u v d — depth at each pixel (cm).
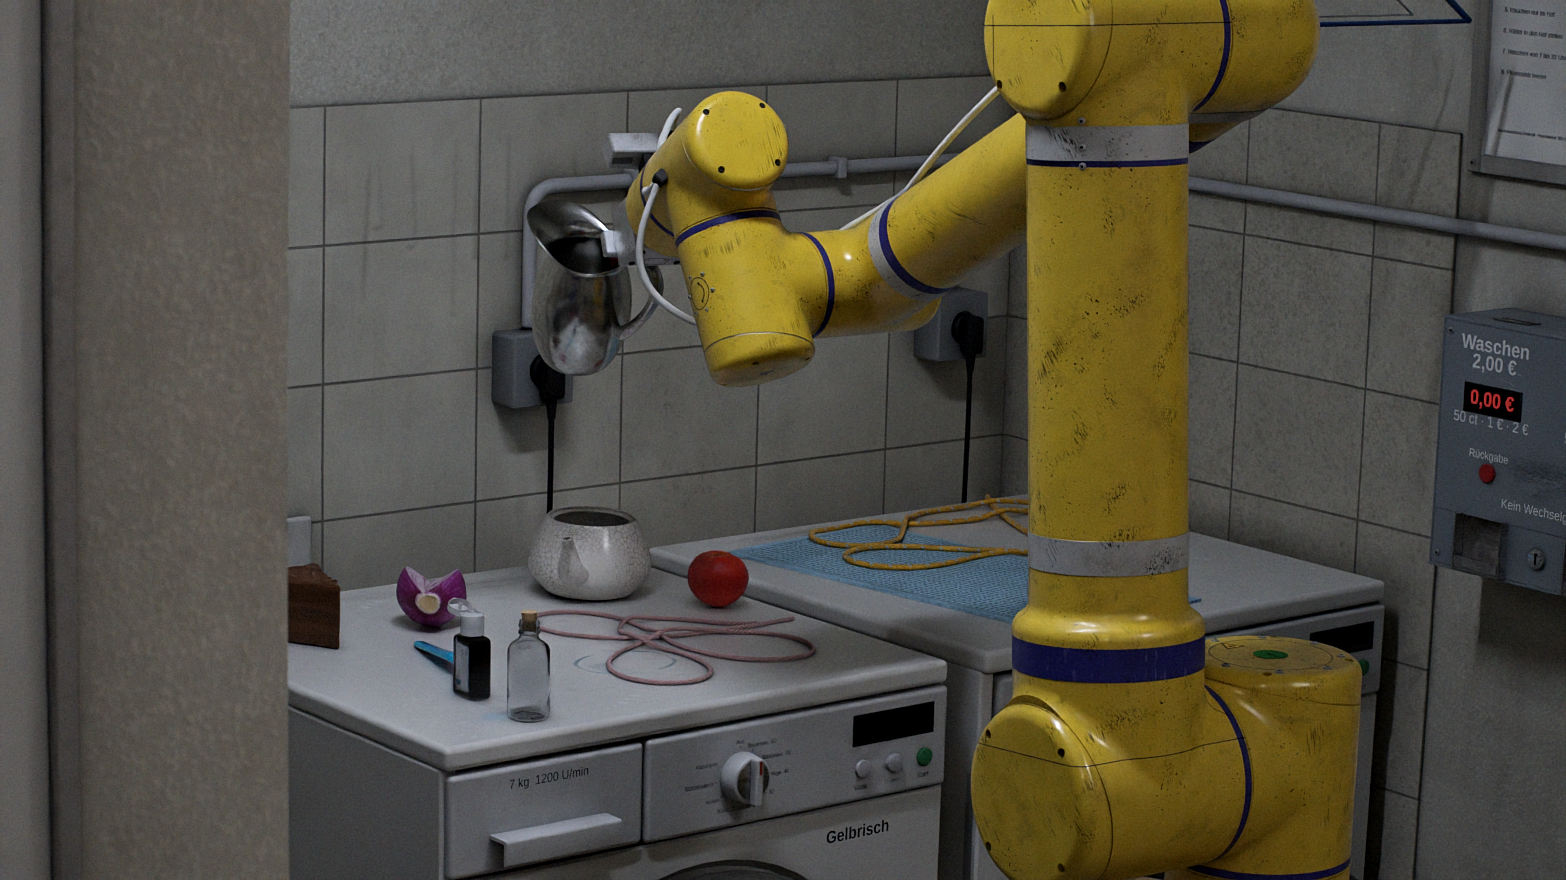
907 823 359.4
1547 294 382.0
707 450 422.0
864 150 429.2
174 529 147.5
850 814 354.3
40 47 138.5
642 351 413.4
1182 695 289.3
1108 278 283.8
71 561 142.8
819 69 423.5
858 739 352.4
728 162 327.0
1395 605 403.0
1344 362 405.3
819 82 423.2
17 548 141.7
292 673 345.6
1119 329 284.3
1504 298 386.8
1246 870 300.0
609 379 411.1
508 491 404.9
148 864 149.4
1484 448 377.0
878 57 428.8
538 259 402.0
